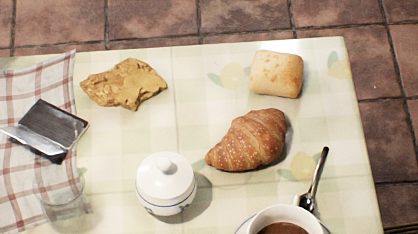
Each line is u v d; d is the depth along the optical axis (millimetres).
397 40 2604
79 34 2627
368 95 2498
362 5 2678
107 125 1507
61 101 1533
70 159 1470
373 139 2419
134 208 1420
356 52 2581
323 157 1465
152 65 1575
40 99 1525
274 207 1334
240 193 1433
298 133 1495
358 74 2538
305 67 1570
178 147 1482
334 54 1585
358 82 2523
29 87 1550
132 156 1473
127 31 2631
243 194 1432
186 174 1366
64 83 1554
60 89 1547
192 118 1513
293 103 1528
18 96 1540
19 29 2639
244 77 1559
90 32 2631
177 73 1565
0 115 1519
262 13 2665
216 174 1453
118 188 1440
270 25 2639
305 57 1582
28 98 1538
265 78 1514
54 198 1430
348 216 1409
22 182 1447
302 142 1485
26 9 2681
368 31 2623
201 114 1517
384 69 2547
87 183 1446
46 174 1455
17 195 1434
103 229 1400
